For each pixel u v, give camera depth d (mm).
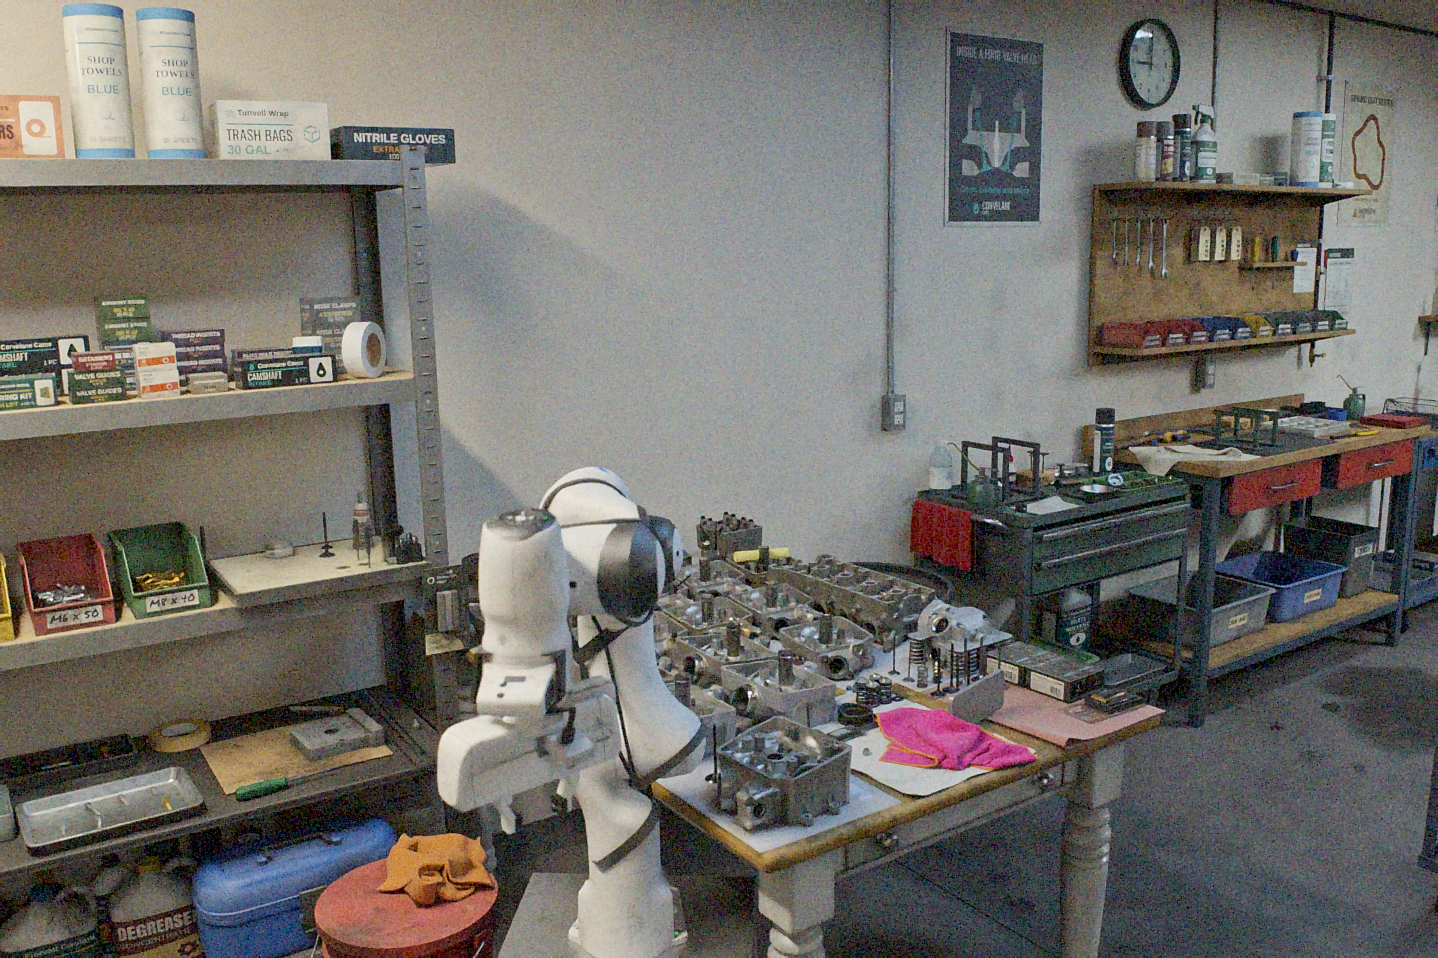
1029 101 3844
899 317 3676
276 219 2620
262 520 2704
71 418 2131
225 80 2515
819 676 2214
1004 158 3819
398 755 2506
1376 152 5061
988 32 3700
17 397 2103
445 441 2921
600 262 3081
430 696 3001
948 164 3689
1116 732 2131
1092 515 3930
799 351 3482
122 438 2512
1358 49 4878
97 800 2292
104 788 2305
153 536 2506
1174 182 3904
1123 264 4155
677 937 1855
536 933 1888
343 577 2432
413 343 2468
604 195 3058
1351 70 4870
